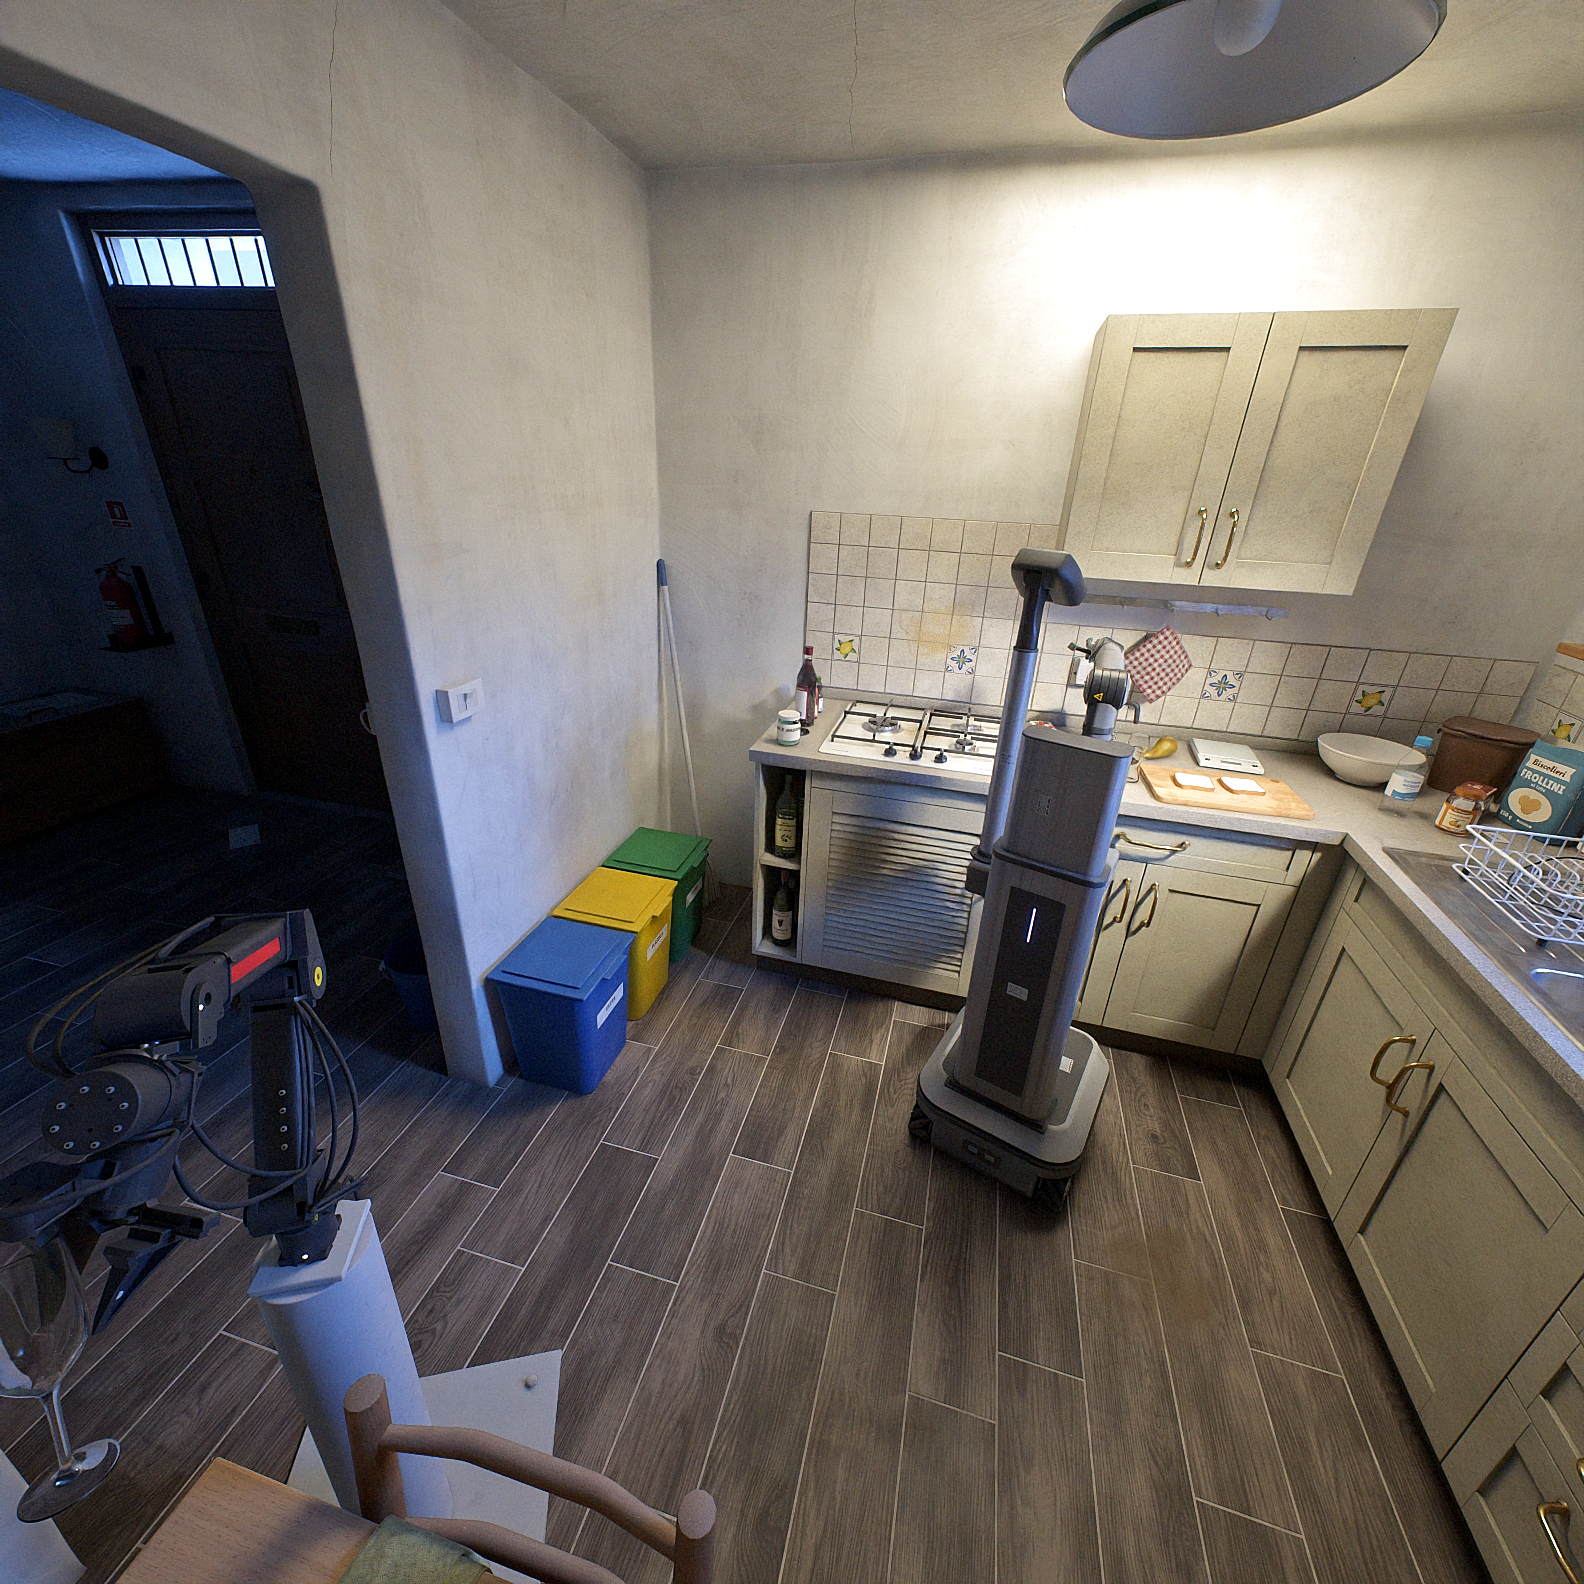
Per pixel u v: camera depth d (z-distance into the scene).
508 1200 1.791
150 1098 0.592
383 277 1.370
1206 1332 1.588
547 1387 1.434
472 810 1.835
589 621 2.245
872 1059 2.254
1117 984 2.188
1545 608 2.030
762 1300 1.603
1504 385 1.872
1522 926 1.421
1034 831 1.513
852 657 2.589
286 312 1.334
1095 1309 1.618
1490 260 1.793
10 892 2.893
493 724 1.858
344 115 1.256
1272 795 1.964
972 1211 1.812
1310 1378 1.520
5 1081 2.072
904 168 2.014
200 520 3.198
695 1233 1.733
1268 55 0.826
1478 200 1.761
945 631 2.467
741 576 2.589
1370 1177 1.589
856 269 2.136
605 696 2.407
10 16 0.862
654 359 2.377
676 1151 1.931
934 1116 1.886
